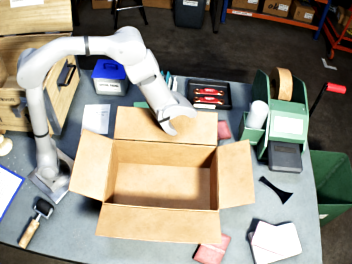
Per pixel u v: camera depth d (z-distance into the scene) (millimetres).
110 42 593
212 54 2556
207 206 912
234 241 851
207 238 694
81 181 756
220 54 2563
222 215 900
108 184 825
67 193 913
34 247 795
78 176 758
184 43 2627
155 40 2634
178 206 908
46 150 797
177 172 977
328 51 2655
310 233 866
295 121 930
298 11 2664
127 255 812
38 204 841
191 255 822
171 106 769
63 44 557
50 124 947
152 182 952
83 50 581
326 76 2519
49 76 851
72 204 892
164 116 779
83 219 867
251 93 1211
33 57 543
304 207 921
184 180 962
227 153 852
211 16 2941
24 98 843
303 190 959
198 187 949
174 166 990
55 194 898
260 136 976
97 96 1158
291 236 817
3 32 975
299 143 945
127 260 803
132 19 2836
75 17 2684
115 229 698
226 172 819
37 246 798
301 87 998
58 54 563
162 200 917
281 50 2681
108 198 832
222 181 809
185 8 2584
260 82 1067
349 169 1335
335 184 1458
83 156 795
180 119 908
